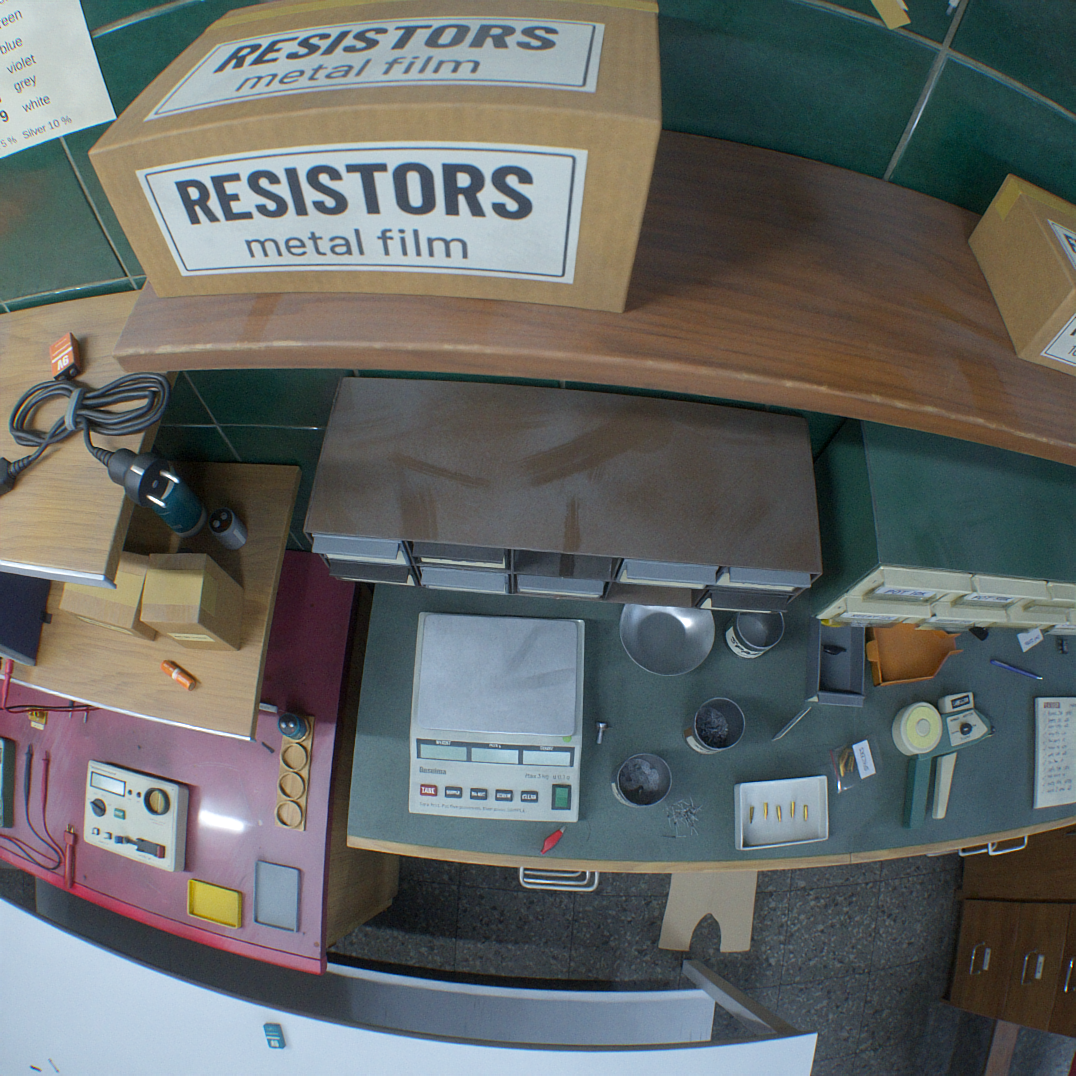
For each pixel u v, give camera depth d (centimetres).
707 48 30.1
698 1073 81.9
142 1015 77.2
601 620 104.0
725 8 27.0
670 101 34.4
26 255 42.8
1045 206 28.0
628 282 28.0
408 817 91.9
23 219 38.5
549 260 27.1
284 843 94.2
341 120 20.2
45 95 27.2
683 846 92.5
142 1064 72.8
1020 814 94.4
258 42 22.4
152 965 85.7
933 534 57.2
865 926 163.4
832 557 66.5
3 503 41.8
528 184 23.2
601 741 97.6
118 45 25.7
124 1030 75.1
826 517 68.7
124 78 28.6
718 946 161.6
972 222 36.3
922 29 24.6
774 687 101.6
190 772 96.7
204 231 25.3
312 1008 129.4
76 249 43.8
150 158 20.6
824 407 30.6
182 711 70.4
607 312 30.0
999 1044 133.7
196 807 94.7
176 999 79.7
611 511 60.0
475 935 160.3
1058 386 31.4
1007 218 30.1
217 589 67.7
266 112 19.7
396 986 134.0
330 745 100.5
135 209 23.3
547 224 25.2
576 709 93.3
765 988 156.7
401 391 63.2
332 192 23.7
